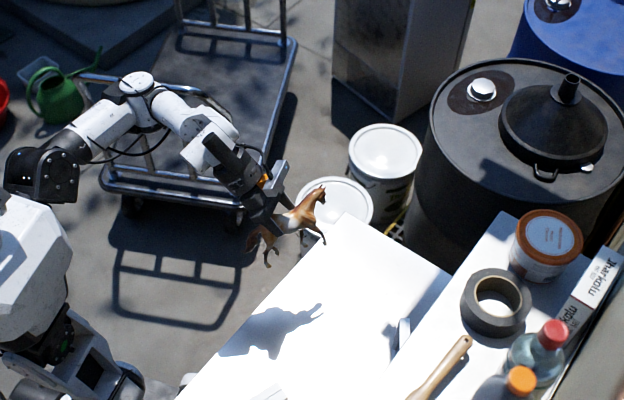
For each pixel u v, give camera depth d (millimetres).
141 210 2938
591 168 1803
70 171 1376
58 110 3239
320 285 1745
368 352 1630
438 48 3093
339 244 1824
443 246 2075
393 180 2671
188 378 2313
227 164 1347
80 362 1614
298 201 2571
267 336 1655
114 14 3656
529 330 1145
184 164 2766
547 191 1767
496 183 1783
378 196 2765
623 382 349
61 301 1429
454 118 1931
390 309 1702
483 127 1909
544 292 1190
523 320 1107
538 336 896
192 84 3065
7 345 1337
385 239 1835
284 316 1689
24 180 1381
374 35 3036
